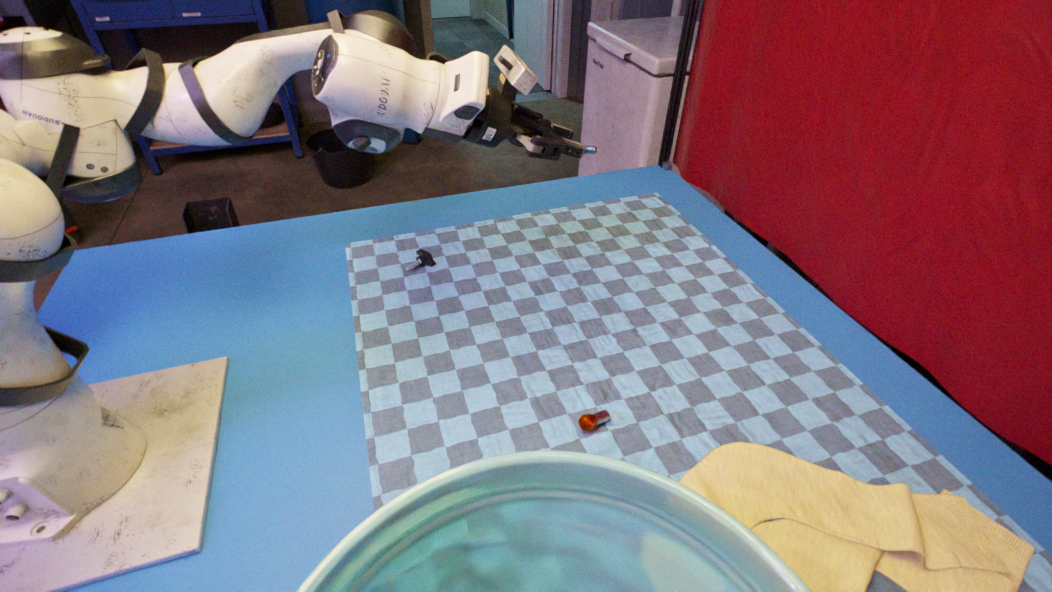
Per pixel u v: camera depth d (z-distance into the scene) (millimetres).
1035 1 581
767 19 955
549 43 3840
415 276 960
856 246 859
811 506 617
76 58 642
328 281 947
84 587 542
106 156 693
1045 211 617
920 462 669
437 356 804
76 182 686
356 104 598
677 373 782
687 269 988
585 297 919
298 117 3250
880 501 616
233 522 598
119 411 705
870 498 624
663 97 1879
